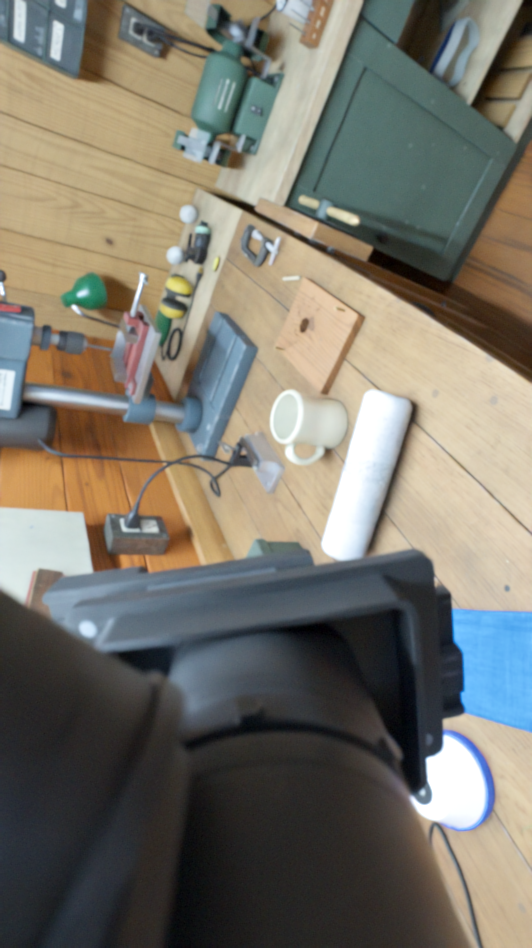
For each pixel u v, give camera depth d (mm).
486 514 530
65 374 1454
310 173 1224
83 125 1340
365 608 118
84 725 51
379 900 52
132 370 1000
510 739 475
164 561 976
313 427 722
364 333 731
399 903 53
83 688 56
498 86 1402
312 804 65
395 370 670
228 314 1154
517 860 452
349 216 917
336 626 138
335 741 81
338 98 1125
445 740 522
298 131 1133
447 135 1283
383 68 1113
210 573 152
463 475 562
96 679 60
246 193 1360
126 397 1081
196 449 1162
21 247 1489
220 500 1109
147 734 54
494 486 524
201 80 1219
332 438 748
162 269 1713
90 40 1226
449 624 166
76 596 153
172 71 1331
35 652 56
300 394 720
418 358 634
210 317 1247
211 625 121
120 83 1307
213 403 1100
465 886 493
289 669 103
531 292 1407
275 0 1304
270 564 152
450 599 164
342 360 766
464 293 1630
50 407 1024
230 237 1282
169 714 59
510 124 1379
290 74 1191
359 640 139
